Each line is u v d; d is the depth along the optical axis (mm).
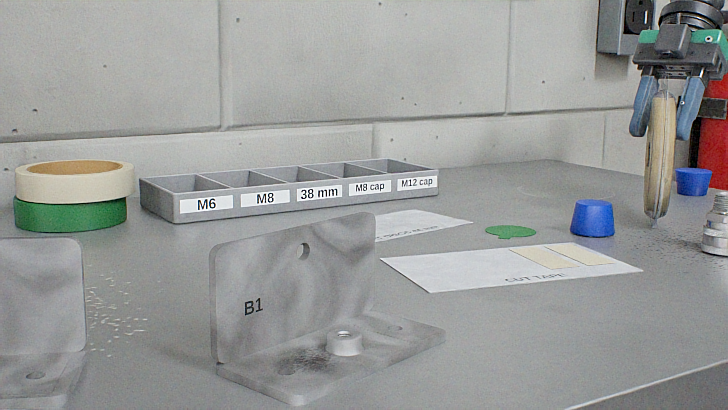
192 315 508
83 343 434
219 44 910
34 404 380
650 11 1179
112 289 558
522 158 1165
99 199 717
